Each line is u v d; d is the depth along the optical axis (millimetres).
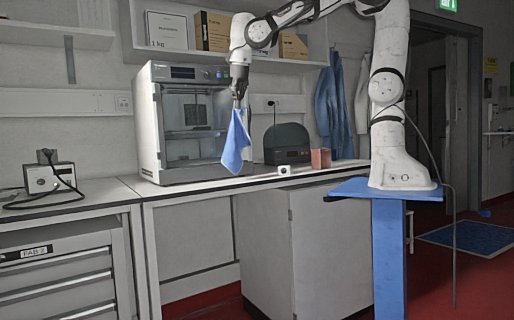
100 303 1058
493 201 4083
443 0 3205
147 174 1381
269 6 1942
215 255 1966
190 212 1869
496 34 3925
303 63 1938
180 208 1836
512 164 4339
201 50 1678
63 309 1004
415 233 3195
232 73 1215
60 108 1506
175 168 1245
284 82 2273
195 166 1288
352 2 1098
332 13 2485
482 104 3819
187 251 1870
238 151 1268
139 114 1411
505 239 2893
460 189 3829
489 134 3786
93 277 1018
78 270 1021
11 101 1408
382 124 1066
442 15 3286
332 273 1597
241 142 1331
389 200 1081
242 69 1205
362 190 1056
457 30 3454
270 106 2117
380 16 1044
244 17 1155
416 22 3109
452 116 3661
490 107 3870
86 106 1562
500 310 1822
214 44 1705
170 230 1810
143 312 1095
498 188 4148
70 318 989
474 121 3794
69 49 1569
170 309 1904
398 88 979
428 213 3888
